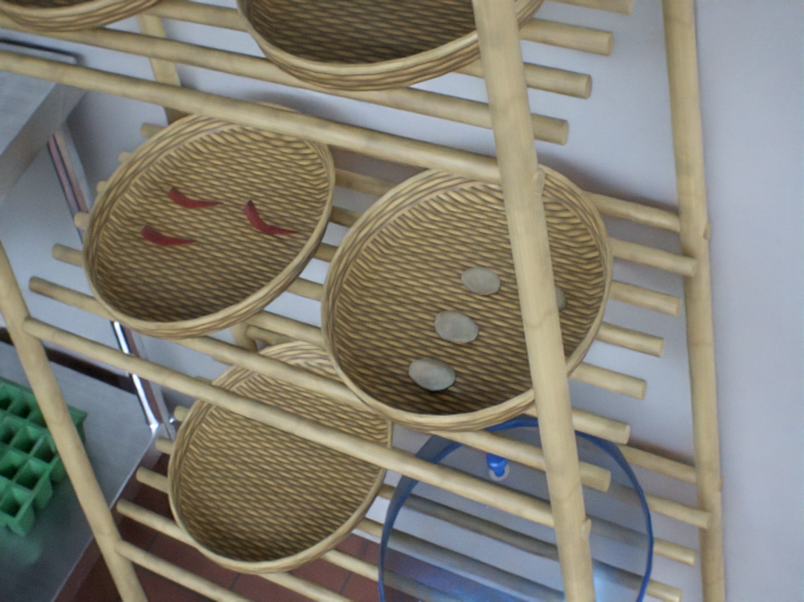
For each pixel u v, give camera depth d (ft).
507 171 3.783
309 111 6.295
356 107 6.121
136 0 4.642
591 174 5.624
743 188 5.251
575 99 5.446
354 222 5.760
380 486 6.380
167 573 6.441
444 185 5.646
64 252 6.047
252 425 6.859
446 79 5.746
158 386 8.037
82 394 8.380
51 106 6.758
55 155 7.028
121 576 6.707
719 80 5.030
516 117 3.682
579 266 5.284
